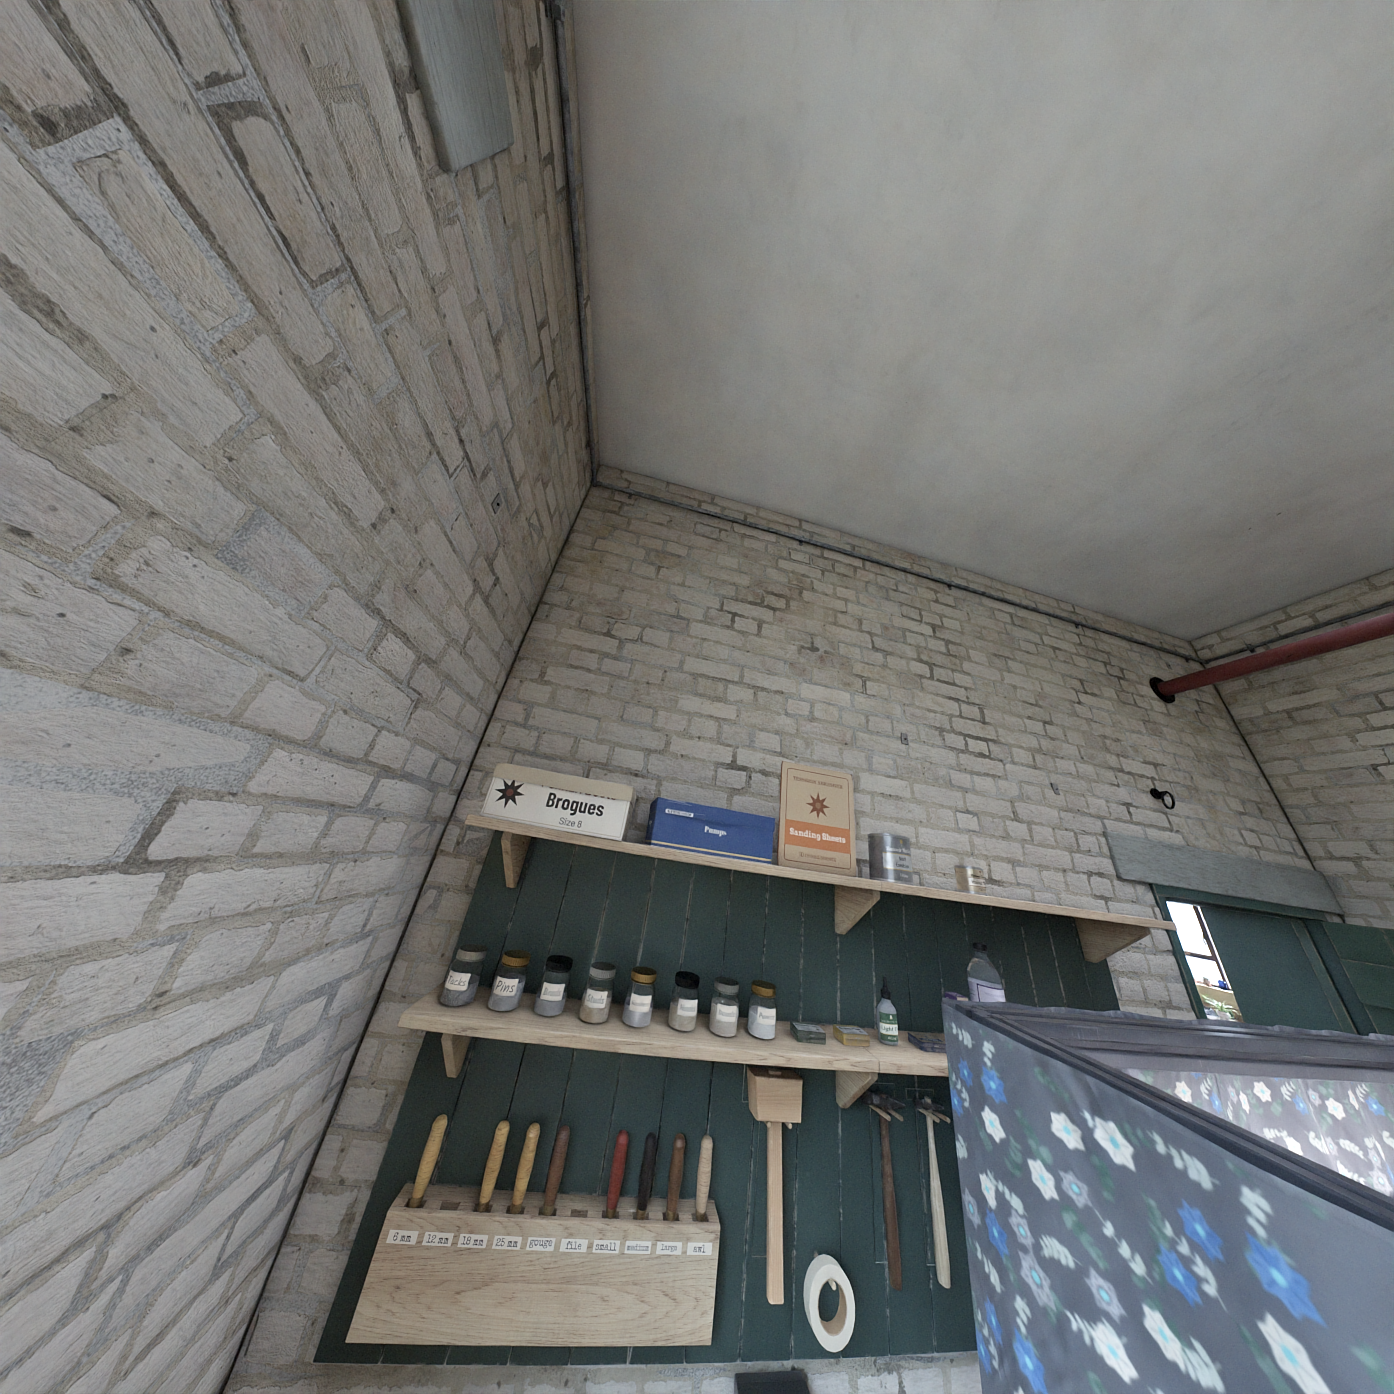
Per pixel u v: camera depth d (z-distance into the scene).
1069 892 1.159
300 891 0.505
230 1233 0.486
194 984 0.385
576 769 1.017
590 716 1.090
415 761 0.722
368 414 0.457
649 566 1.374
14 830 0.249
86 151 0.218
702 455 1.469
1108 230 0.800
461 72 0.449
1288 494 1.222
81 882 0.286
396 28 0.373
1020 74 0.654
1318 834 1.439
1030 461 1.283
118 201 0.234
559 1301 0.571
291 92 0.305
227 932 0.411
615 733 1.079
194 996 0.389
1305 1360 0.167
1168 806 1.364
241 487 0.344
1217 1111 0.436
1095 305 0.911
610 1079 0.743
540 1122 0.695
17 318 0.208
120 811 0.304
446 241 0.512
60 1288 0.312
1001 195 0.784
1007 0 0.595
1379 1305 0.156
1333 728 1.453
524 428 0.860
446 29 0.414
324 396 0.399
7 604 0.227
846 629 1.439
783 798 0.975
